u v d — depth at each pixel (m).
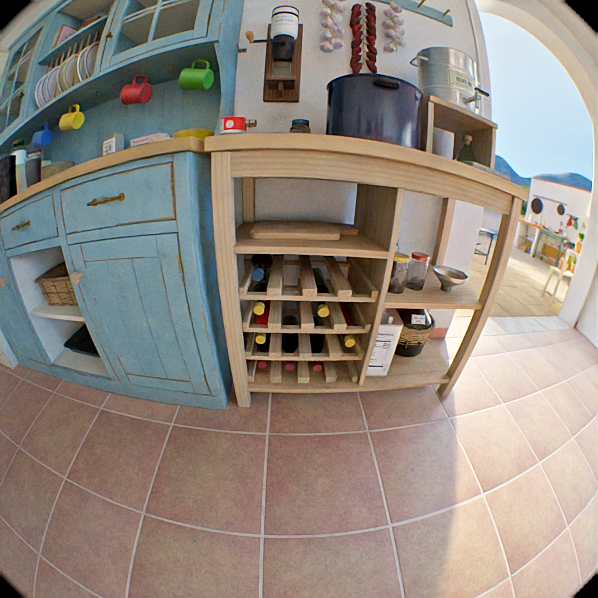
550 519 0.259
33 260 0.654
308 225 0.764
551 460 0.472
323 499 0.556
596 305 1.089
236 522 0.476
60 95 0.358
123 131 0.689
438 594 0.221
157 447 0.651
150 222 0.502
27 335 0.667
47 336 0.758
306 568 0.364
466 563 0.282
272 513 0.512
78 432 0.601
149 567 0.284
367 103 0.460
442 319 1.219
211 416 0.806
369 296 0.702
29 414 0.559
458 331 1.351
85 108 0.562
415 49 0.560
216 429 0.759
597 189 0.835
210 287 0.684
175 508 0.478
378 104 0.453
